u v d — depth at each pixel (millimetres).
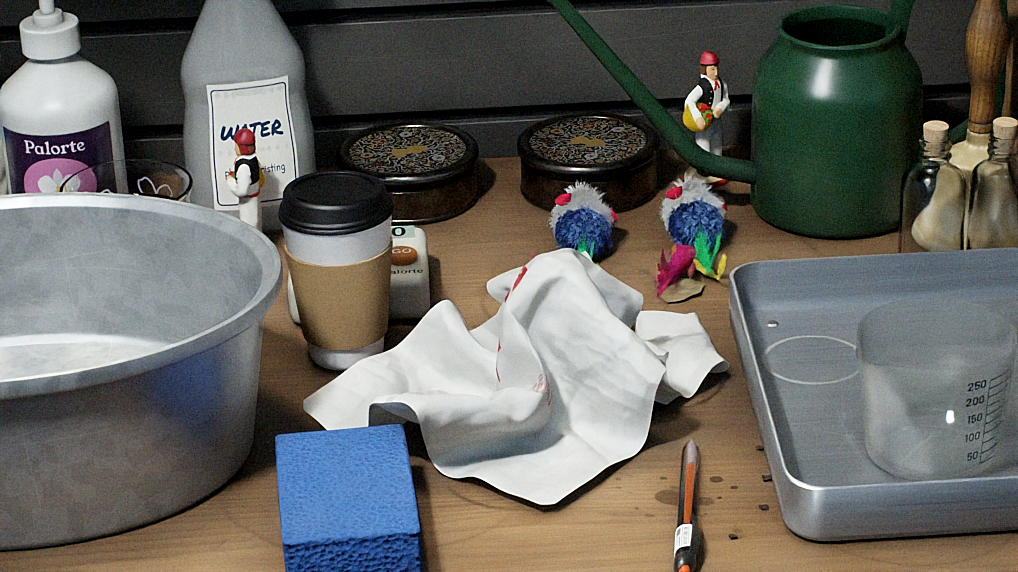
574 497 1390
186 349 1326
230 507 1392
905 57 1646
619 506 1380
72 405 1317
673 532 1355
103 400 1322
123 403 1328
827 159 1635
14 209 1493
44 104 1569
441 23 1755
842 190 1642
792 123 1635
